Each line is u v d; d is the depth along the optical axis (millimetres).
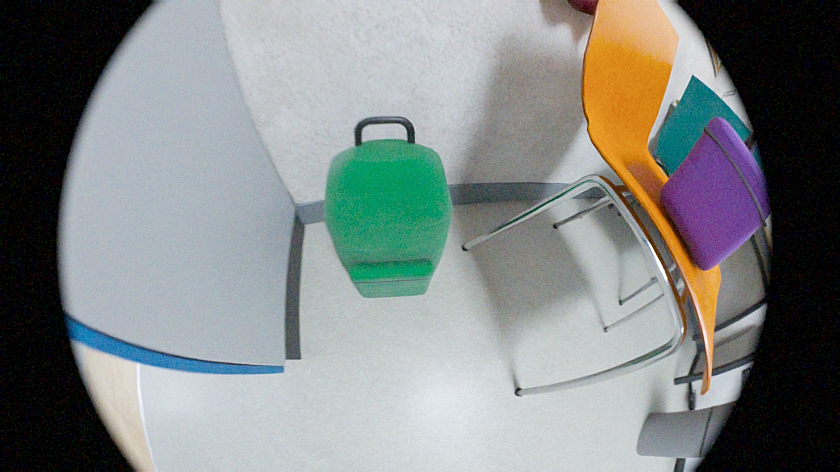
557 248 639
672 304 99
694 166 69
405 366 437
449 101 373
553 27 198
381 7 182
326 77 276
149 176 81
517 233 658
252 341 247
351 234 296
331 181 247
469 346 468
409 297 527
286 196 468
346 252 346
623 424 282
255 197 319
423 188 251
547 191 714
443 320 500
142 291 72
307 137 377
